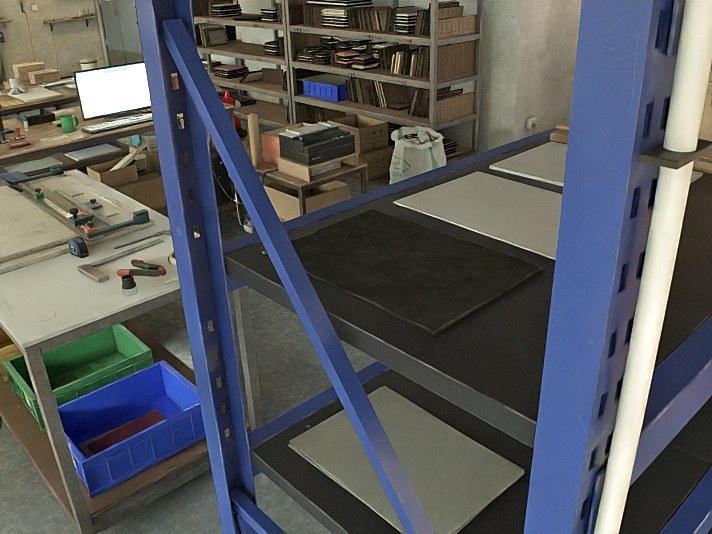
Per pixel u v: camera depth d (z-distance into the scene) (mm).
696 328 692
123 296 2027
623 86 361
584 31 368
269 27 6390
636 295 439
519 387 611
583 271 420
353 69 5779
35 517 2341
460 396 627
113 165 4573
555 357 459
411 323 717
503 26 5397
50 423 1928
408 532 700
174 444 2402
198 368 949
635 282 431
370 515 913
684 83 352
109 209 2662
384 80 5484
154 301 2051
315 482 974
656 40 385
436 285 789
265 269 851
